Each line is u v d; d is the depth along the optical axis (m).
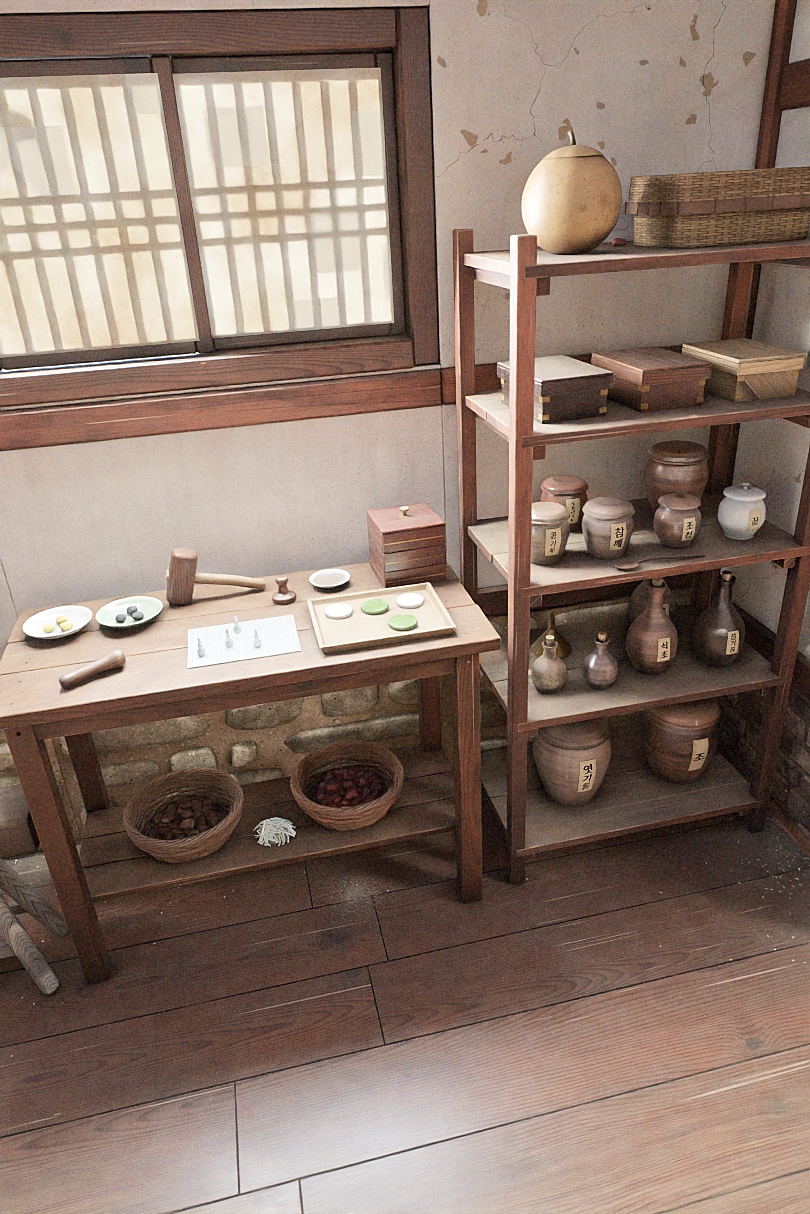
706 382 1.905
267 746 2.420
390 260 1.992
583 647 2.273
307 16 1.695
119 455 1.983
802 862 2.215
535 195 1.604
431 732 2.360
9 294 1.816
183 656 1.773
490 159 1.882
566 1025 1.822
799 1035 1.773
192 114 1.776
